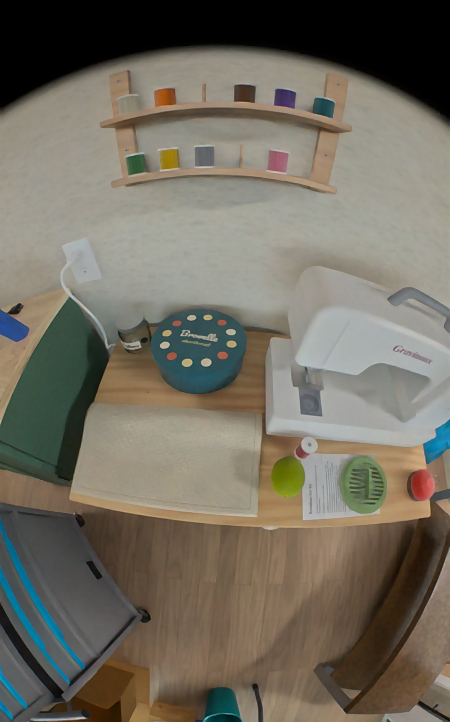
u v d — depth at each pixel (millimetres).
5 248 240
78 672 294
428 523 859
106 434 413
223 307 486
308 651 774
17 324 297
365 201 181
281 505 378
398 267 279
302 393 388
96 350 579
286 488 335
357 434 368
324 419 344
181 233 309
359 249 279
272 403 360
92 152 114
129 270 385
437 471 1130
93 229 275
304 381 370
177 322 442
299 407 351
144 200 235
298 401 355
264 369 480
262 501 380
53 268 342
